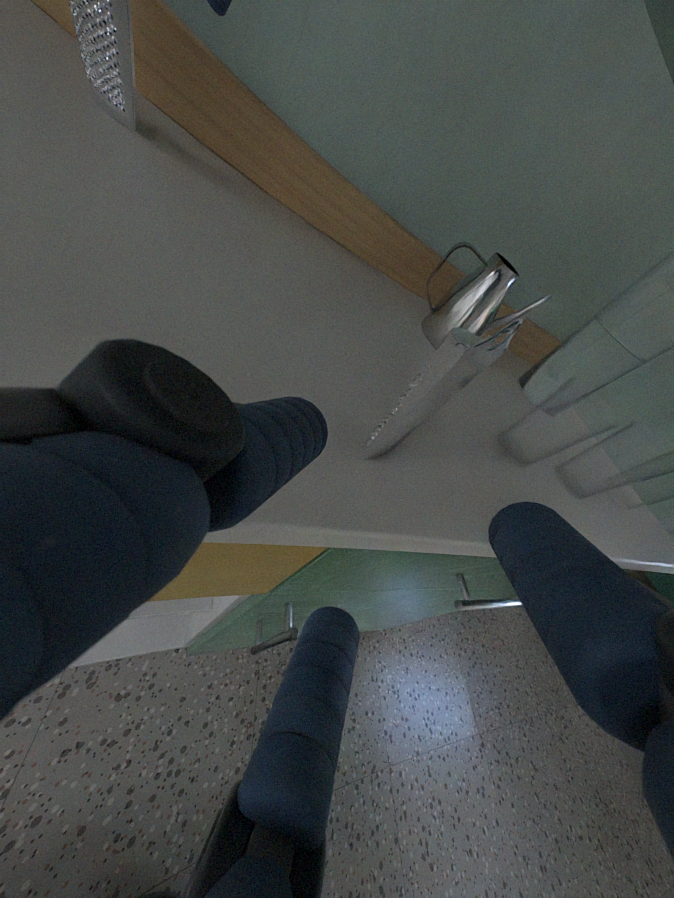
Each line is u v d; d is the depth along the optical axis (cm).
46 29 32.1
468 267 56.5
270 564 27.4
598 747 144.4
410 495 26.4
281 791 5.4
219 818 5.5
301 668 7.1
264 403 5.4
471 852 99.3
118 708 75.5
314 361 29.1
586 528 41.1
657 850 134.7
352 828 86.8
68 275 20.3
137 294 22.2
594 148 47.6
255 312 28.1
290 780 5.5
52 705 71.9
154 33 33.6
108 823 69.2
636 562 43.4
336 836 84.6
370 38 37.4
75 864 66.4
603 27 40.4
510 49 39.8
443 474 30.7
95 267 21.6
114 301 20.9
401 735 102.9
